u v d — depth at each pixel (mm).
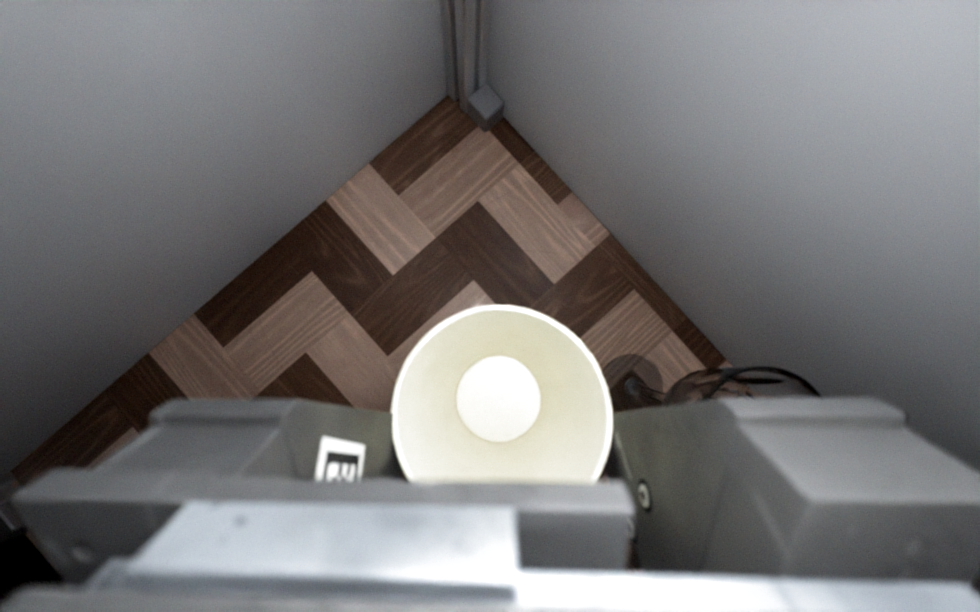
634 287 387
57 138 178
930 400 221
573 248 388
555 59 269
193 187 256
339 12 230
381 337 381
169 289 323
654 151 256
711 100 197
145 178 226
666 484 83
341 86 279
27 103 160
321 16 224
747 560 57
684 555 75
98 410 374
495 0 275
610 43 222
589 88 262
